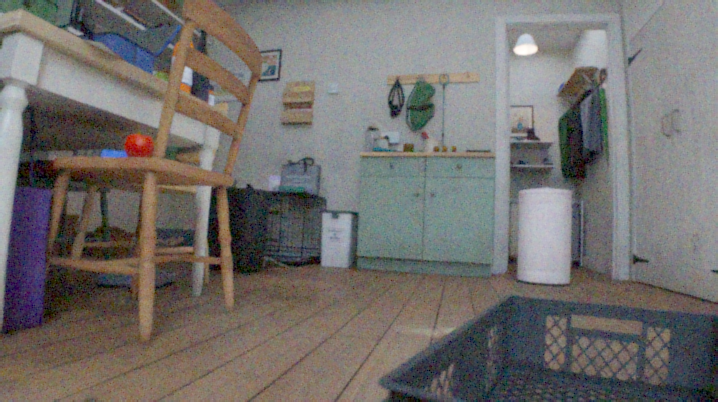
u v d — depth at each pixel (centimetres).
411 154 267.8
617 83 273.0
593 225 343.1
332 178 325.0
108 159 92.1
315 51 339.0
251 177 344.4
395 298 166.8
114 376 66.6
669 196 211.9
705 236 174.9
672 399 62.9
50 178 158.7
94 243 155.1
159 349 83.7
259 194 227.5
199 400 60.9
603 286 227.0
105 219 187.5
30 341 78.7
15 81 77.4
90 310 111.5
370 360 86.2
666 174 215.8
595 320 132.5
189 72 135.2
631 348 97.7
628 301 173.3
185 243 294.9
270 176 298.7
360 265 278.3
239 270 219.4
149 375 68.9
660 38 218.7
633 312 69.2
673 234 206.0
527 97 423.4
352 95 326.7
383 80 320.9
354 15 332.6
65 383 61.0
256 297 152.8
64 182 98.0
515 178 420.1
